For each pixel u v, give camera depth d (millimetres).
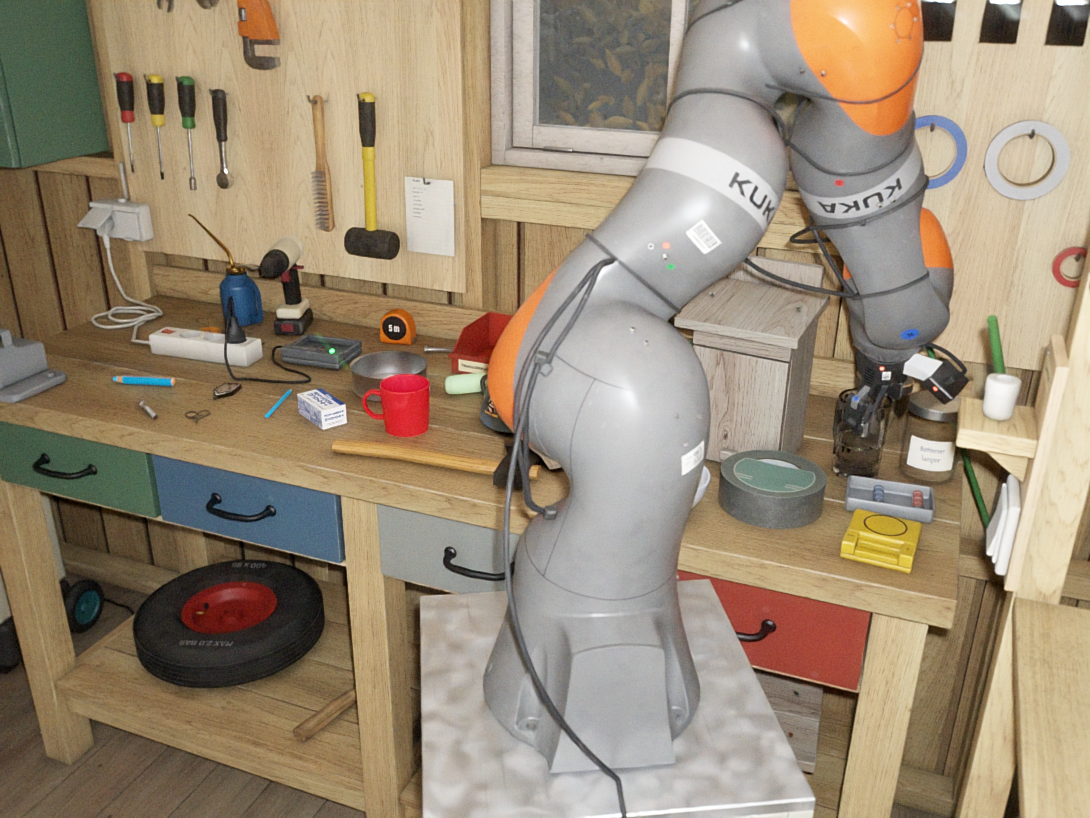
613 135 1901
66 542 2975
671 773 1008
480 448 1617
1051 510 1030
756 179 935
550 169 1943
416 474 1532
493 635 1211
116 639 2249
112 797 2115
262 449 1604
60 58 2097
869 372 1381
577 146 1935
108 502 1809
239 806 2097
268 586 2302
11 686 2434
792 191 1779
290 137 2056
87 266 2512
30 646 2085
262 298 2227
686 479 934
